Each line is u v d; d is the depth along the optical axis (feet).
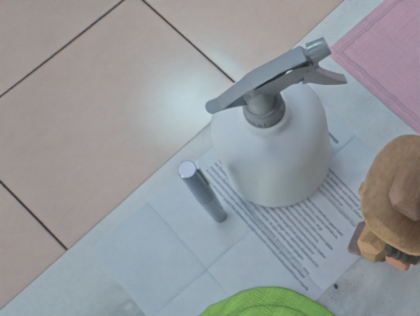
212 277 2.153
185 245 2.187
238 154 1.920
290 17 5.190
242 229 2.203
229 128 1.931
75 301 2.137
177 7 5.217
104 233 2.205
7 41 5.119
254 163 1.915
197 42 5.119
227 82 5.007
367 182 1.771
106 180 4.761
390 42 2.427
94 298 2.139
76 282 2.156
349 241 2.188
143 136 4.868
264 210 2.223
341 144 2.298
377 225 1.765
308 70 1.755
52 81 5.012
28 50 5.095
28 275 4.553
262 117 1.834
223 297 2.132
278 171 1.930
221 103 1.770
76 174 4.777
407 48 2.418
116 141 4.856
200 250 2.181
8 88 4.996
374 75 2.384
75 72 5.036
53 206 4.703
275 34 5.142
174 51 5.093
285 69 1.711
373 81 2.376
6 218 4.679
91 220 4.669
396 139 1.816
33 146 4.847
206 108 1.769
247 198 2.179
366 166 2.272
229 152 1.930
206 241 2.190
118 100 4.961
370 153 2.287
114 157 4.817
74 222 4.665
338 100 2.357
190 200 2.236
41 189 4.743
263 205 2.183
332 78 1.874
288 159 1.921
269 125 1.873
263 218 2.214
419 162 1.779
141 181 4.757
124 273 2.159
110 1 5.233
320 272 2.156
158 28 5.158
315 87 2.373
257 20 5.181
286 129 1.922
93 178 4.767
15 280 4.543
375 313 2.118
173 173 2.270
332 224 2.207
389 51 2.415
